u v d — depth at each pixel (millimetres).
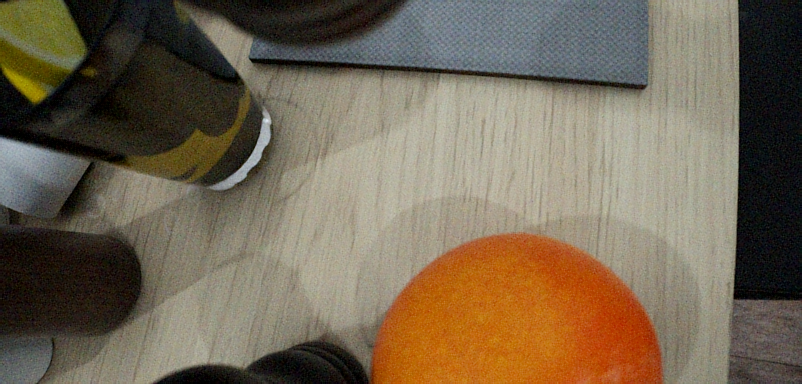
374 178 235
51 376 239
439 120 237
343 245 230
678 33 228
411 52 242
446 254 156
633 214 211
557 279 129
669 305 200
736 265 453
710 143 213
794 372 798
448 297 133
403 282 221
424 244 224
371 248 227
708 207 206
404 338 135
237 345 226
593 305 124
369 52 246
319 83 253
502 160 227
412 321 136
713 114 216
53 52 119
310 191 239
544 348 116
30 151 226
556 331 118
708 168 210
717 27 225
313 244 232
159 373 229
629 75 221
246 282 233
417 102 241
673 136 217
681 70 223
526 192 222
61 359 240
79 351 239
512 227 219
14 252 175
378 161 237
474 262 140
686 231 206
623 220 211
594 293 128
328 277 227
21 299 175
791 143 471
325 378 174
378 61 244
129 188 258
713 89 219
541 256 138
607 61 224
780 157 469
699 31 226
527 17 237
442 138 235
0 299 167
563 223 216
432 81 243
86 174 265
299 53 253
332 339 220
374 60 245
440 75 243
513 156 227
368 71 250
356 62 246
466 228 222
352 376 195
